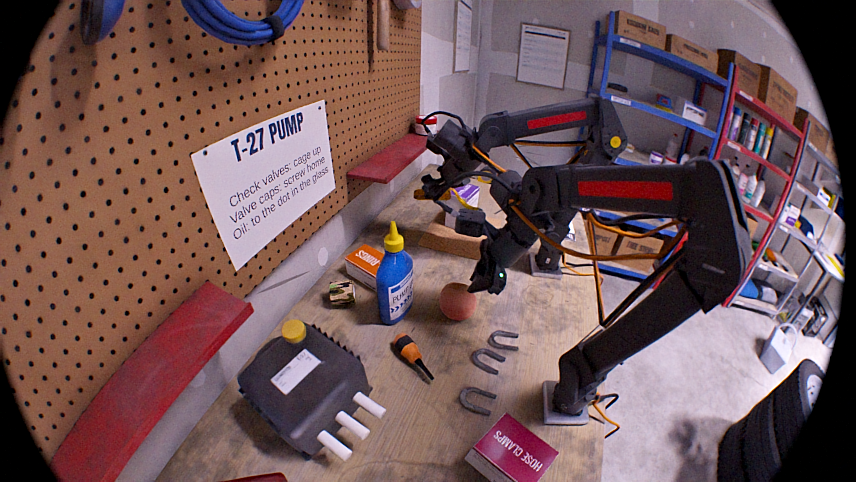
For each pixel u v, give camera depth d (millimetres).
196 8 182
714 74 911
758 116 1038
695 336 1427
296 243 550
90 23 77
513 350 524
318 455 359
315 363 374
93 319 185
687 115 1219
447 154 656
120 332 223
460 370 496
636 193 237
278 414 306
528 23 1590
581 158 548
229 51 289
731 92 896
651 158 1487
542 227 414
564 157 2064
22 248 92
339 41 493
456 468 351
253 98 360
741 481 409
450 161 631
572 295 645
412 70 852
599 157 509
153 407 189
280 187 471
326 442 323
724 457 637
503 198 451
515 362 506
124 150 201
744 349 1205
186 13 203
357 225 826
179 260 307
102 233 194
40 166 102
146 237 254
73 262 159
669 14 1080
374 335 559
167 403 206
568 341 537
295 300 619
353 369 372
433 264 740
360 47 564
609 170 262
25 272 96
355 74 582
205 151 309
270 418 306
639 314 253
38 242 113
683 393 1112
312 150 527
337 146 602
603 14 1335
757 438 462
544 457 293
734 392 973
